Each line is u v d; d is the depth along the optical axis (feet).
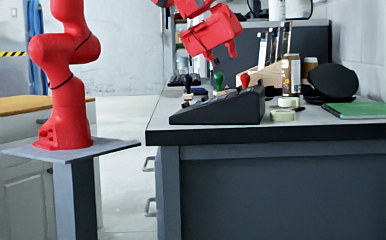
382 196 4.032
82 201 6.131
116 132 21.795
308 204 4.036
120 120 25.047
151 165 15.874
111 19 35.583
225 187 4.012
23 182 8.948
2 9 21.522
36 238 9.245
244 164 3.989
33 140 9.097
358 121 3.809
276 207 4.037
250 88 4.038
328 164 3.995
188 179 4.001
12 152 5.944
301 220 4.053
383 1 4.743
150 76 36.129
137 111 28.027
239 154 3.858
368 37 5.160
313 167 3.997
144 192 13.084
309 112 4.327
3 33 21.654
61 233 6.237
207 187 4.011
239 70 6.462
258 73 5.841
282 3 6.549
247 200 4.028
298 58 5.081
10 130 8.677
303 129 3.737
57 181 6.156
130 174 14.886
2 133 8.546
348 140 3.850
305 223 4.056
